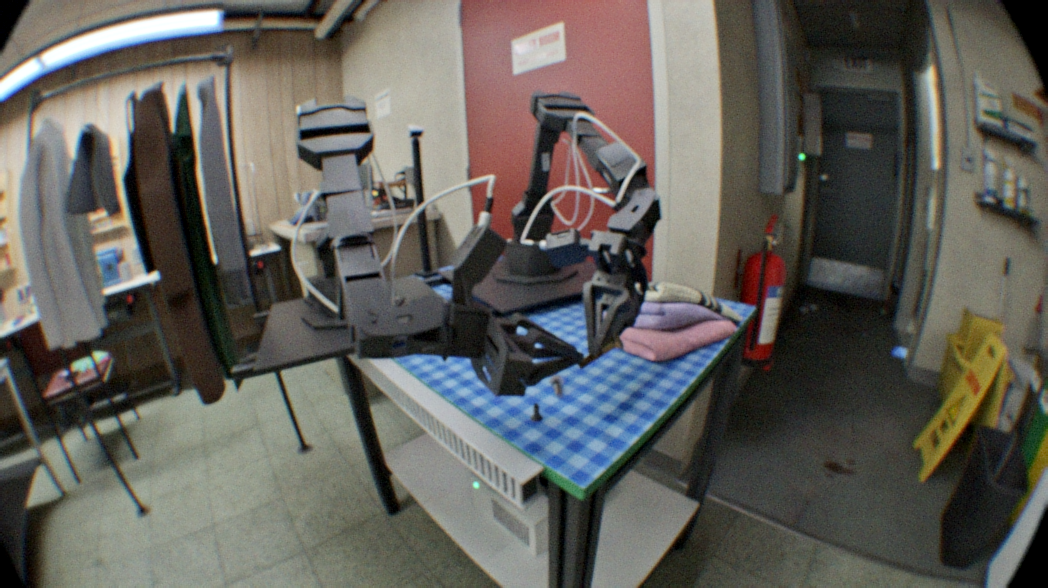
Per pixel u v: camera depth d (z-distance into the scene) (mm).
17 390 1057
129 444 1183
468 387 499
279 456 1394
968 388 771
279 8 1875
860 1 1435
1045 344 611
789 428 1378
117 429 1379
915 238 1864
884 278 2700
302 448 1432
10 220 930
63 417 1244
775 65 1032
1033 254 682
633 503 894
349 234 345
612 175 478
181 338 864
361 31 2154
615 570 707
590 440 383
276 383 1997
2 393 909
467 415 445
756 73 1085
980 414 748
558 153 1277
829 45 2382
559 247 479
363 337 300
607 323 397
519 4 1192
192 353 894
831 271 3150
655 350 517
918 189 1764
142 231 784
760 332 1098
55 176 557
